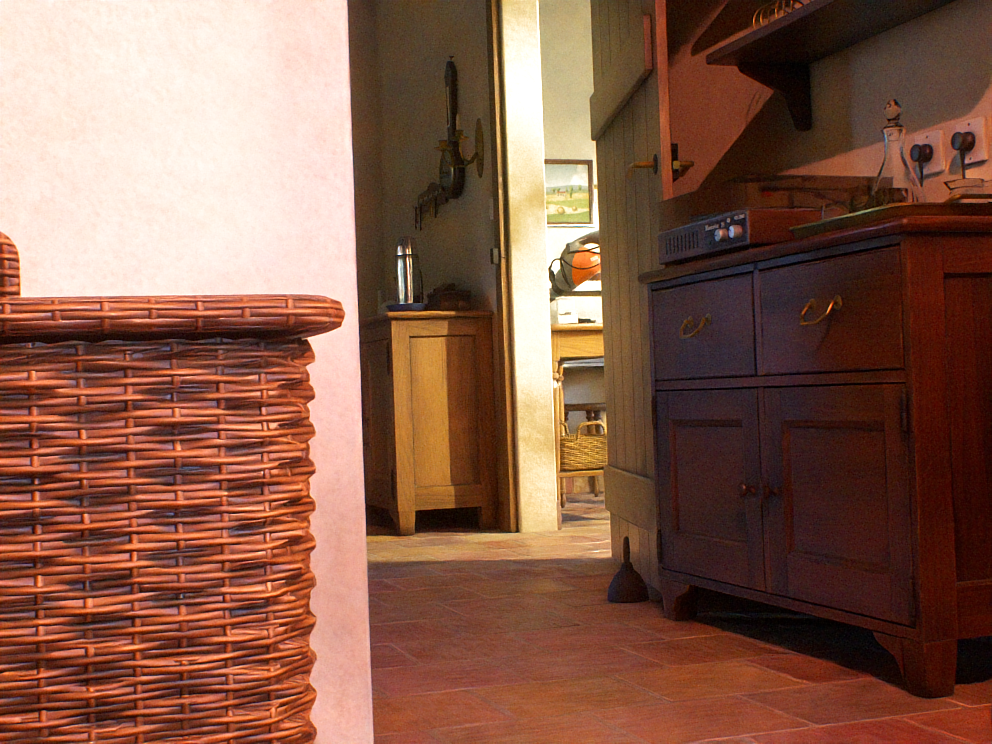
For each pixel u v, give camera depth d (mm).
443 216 5946
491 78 5230
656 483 3135
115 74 1173
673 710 2234
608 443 4188
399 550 4732
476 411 5328
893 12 2808
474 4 5481
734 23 3568
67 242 1157
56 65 1158
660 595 3492
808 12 2798
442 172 5711
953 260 2271
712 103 3690
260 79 1212
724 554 2848
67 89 1160
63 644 731
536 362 5209
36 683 724
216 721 759
